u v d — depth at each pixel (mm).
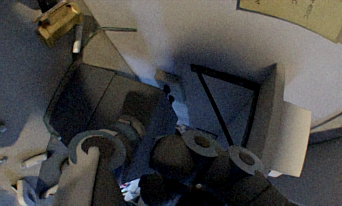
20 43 149
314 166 373
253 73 277
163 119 280
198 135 72
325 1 82
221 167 59
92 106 246
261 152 173
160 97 235
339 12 77
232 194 53
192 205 68
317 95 223
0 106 134
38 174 235
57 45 232
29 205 151
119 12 260
